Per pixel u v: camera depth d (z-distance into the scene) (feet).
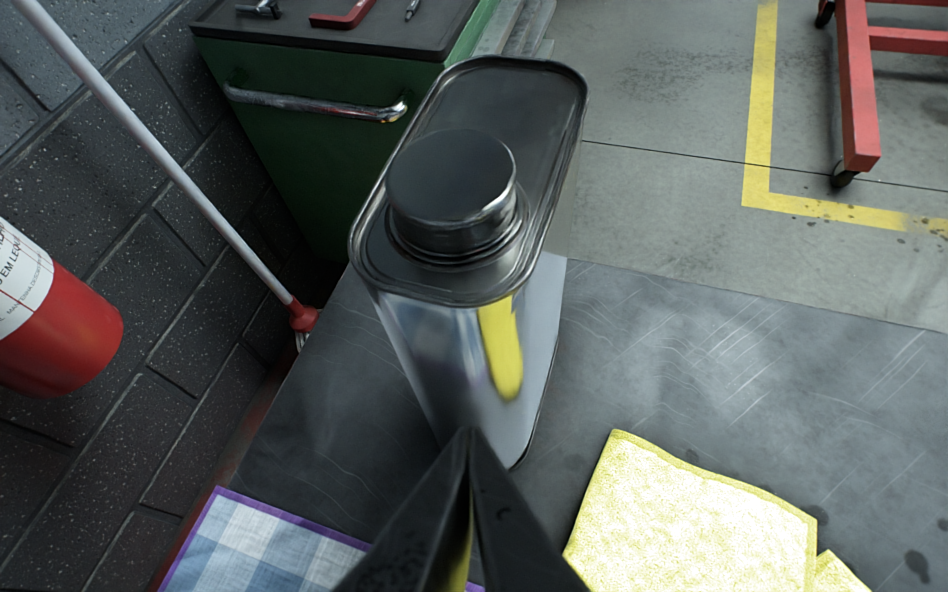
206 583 0.907
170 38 2.836
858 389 0.974
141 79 2.731
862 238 4.531
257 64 2.813
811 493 0.887
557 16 6.906
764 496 0.855
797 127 5.337
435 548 0.237
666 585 0.773
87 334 2.115
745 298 1.102
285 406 1.080
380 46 2.454
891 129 5.185
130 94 2.691
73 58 2.144
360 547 0.912
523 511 0.258
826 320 1.056
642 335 1.081
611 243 4.788
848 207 4.721
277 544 0.929
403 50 2.430
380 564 0.230
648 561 0.802
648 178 5.174
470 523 0.323
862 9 5.437
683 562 0.794
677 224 4.826
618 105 5.814
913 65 5.657
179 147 3.055
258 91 2.729
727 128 5.436
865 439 0.925
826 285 4.320
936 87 5.438
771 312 1.078
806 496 0.885
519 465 0.964
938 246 4.403
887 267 4.351
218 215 2.947
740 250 4.597
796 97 5.579
